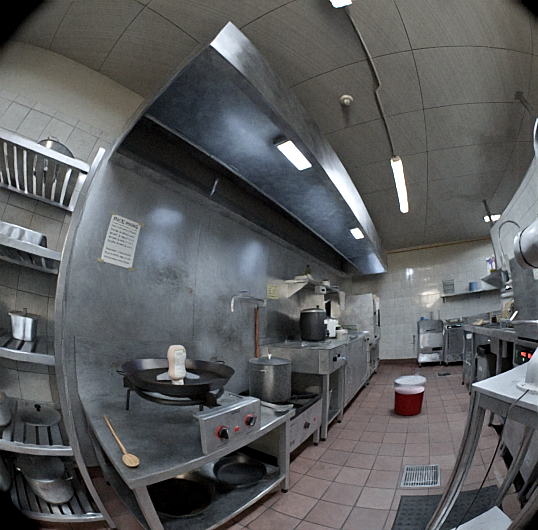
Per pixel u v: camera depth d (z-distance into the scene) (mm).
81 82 694
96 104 858
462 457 303
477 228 3392
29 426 264
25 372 464
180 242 1497
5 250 380
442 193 2473
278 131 1429
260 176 1982
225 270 1856
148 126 1226
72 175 580
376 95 1256
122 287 1088
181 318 1421
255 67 737
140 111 785
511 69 476
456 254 4071
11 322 365
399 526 394
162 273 1344
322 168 1275
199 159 1688
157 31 663
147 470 367
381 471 940
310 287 2943
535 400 159
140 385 666
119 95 999
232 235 1982
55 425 391
